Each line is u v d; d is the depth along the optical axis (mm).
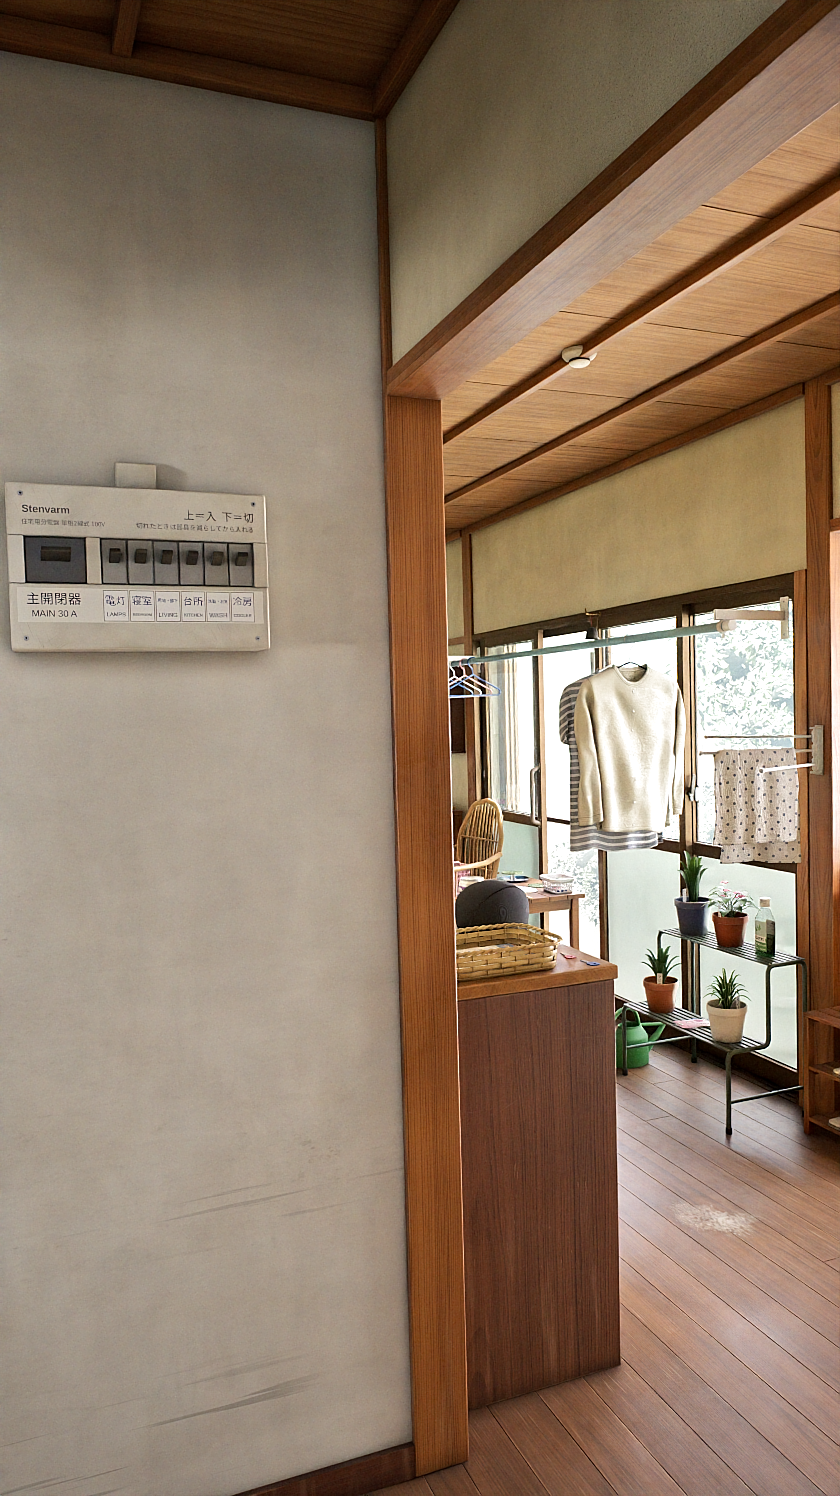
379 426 1908
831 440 3532
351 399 1887
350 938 1920
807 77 961
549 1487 1956
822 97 993
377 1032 1946
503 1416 2160
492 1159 2180
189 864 1805
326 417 1870
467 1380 2175
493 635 6012
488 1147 2175
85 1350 1766
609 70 1202
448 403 3764
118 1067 1772
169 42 1708
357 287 1884
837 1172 3244
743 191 2265
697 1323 2469
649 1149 3457
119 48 1670
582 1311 2276
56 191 1688
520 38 1396
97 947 1752
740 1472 1979
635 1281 2659
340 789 1903
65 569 1642
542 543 5456
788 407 3720
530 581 5598
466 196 1575
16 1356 1724
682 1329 2446
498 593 5965
